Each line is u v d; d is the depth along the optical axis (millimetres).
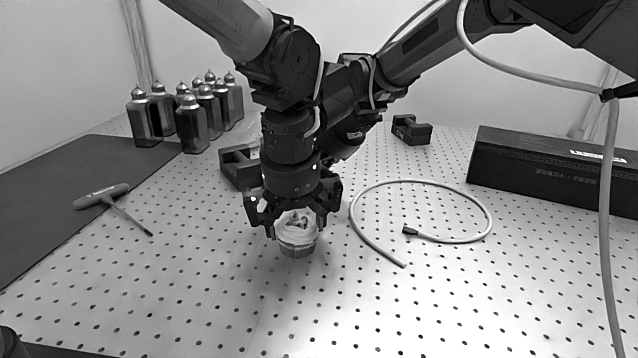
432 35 316
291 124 354
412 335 399
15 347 243
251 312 419
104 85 971
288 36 297
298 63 316
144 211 600
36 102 775
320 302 437
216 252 513
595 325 421
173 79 1125
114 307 418
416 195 684
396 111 1072
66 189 647
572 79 960
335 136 546
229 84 976
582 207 661
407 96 1046
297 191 408
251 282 462
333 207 489
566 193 663
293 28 303
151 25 1052
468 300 449
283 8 977
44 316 403
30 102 761
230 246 526
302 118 362
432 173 774
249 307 425
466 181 738
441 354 379
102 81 962
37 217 566
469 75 993
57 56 816
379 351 386
